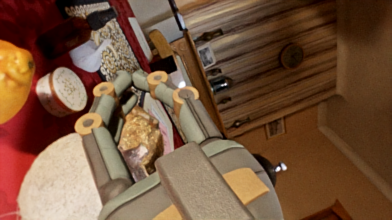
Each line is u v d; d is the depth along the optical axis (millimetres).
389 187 1824
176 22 1589
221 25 1660
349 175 2196
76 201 118
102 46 299
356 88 1948
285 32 1763
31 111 190
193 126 107
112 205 64
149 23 1906
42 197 117
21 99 127
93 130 93
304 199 2200
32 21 229
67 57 288
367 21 1491
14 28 196
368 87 1766
